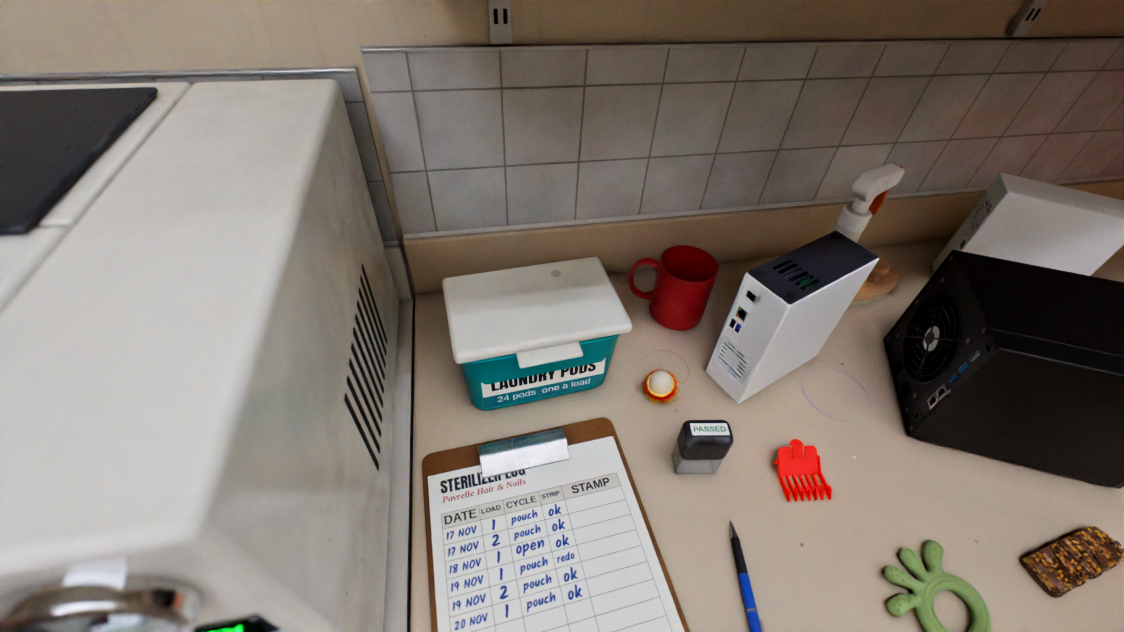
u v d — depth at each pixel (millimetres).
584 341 542
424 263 705
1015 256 740
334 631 311
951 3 617
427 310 720
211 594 221
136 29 466
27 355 233
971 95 712
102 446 203
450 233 688
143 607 189
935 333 600
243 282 276
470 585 461
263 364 252
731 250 819
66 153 351
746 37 593
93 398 219
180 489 192
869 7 599
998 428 553
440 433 579
